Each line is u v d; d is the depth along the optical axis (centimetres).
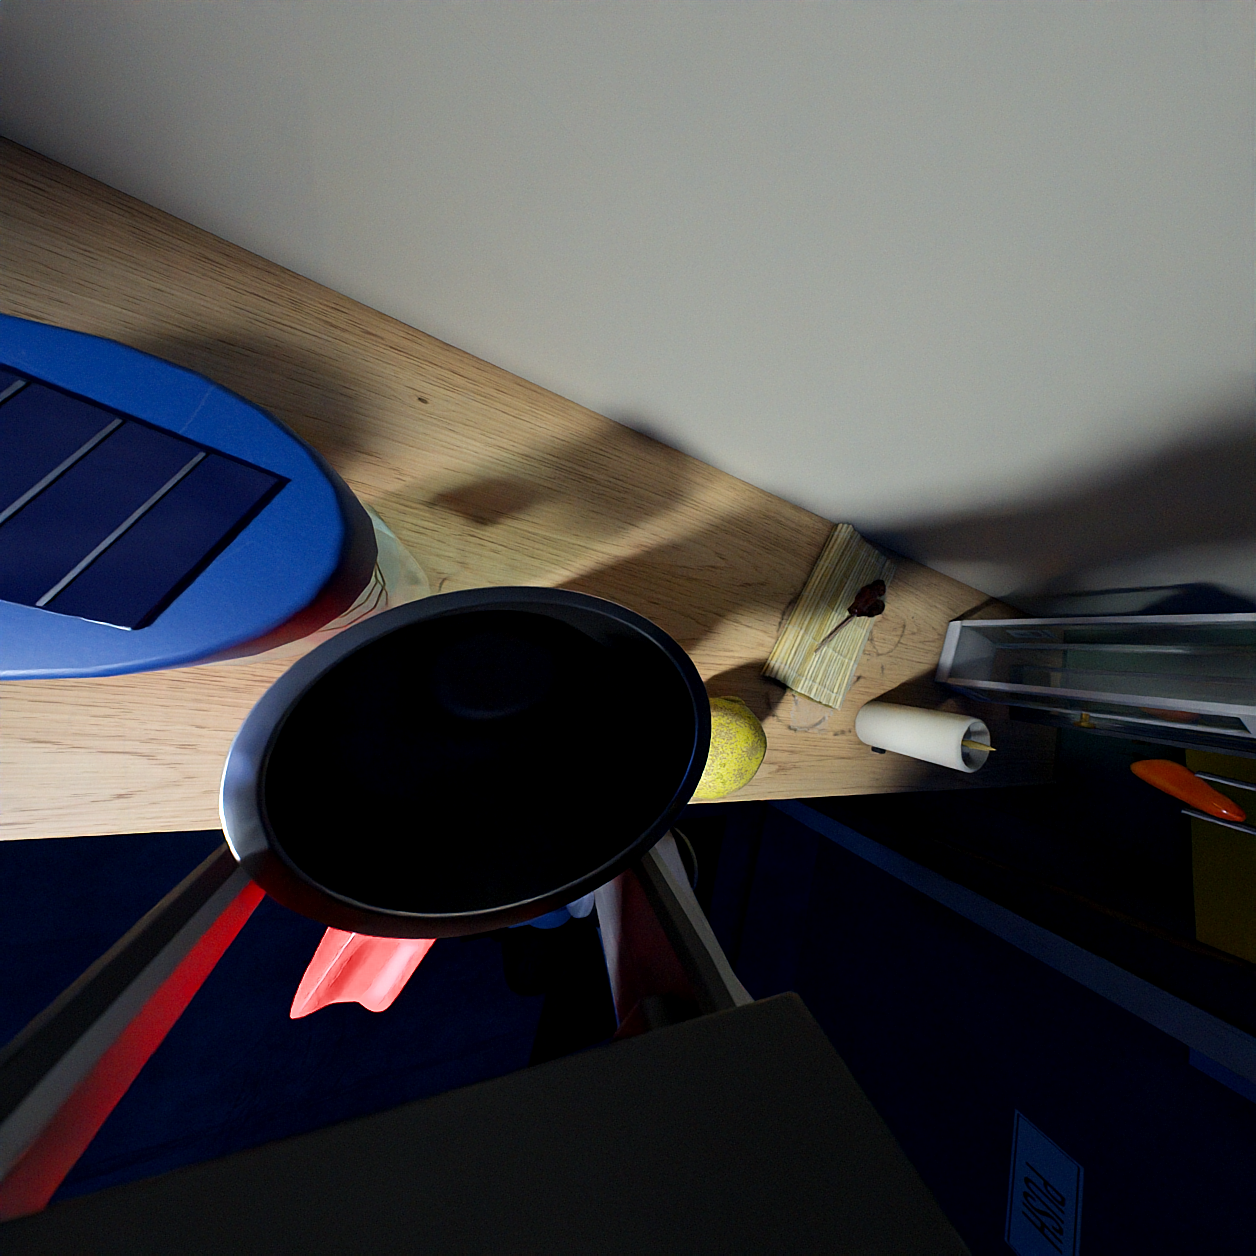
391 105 11.5
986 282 13.8
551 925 67.6
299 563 7.1
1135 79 9.1
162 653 6.3
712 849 126.2
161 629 6.3
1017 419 20.0
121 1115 65.8
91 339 6.0
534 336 19.4
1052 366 16.7
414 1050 86.1
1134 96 9.3
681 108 10.7
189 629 6.4
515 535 22.2
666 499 27.2
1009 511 29.2
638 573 26.0
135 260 15.5
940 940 84.5
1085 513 27.9
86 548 5.9
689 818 122.8
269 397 17.3
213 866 5.5
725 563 29.7
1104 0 8.1
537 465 22.9
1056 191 11.2
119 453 6.0
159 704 15.5
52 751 14.2
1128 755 63.5
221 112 12.3
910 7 8.6
